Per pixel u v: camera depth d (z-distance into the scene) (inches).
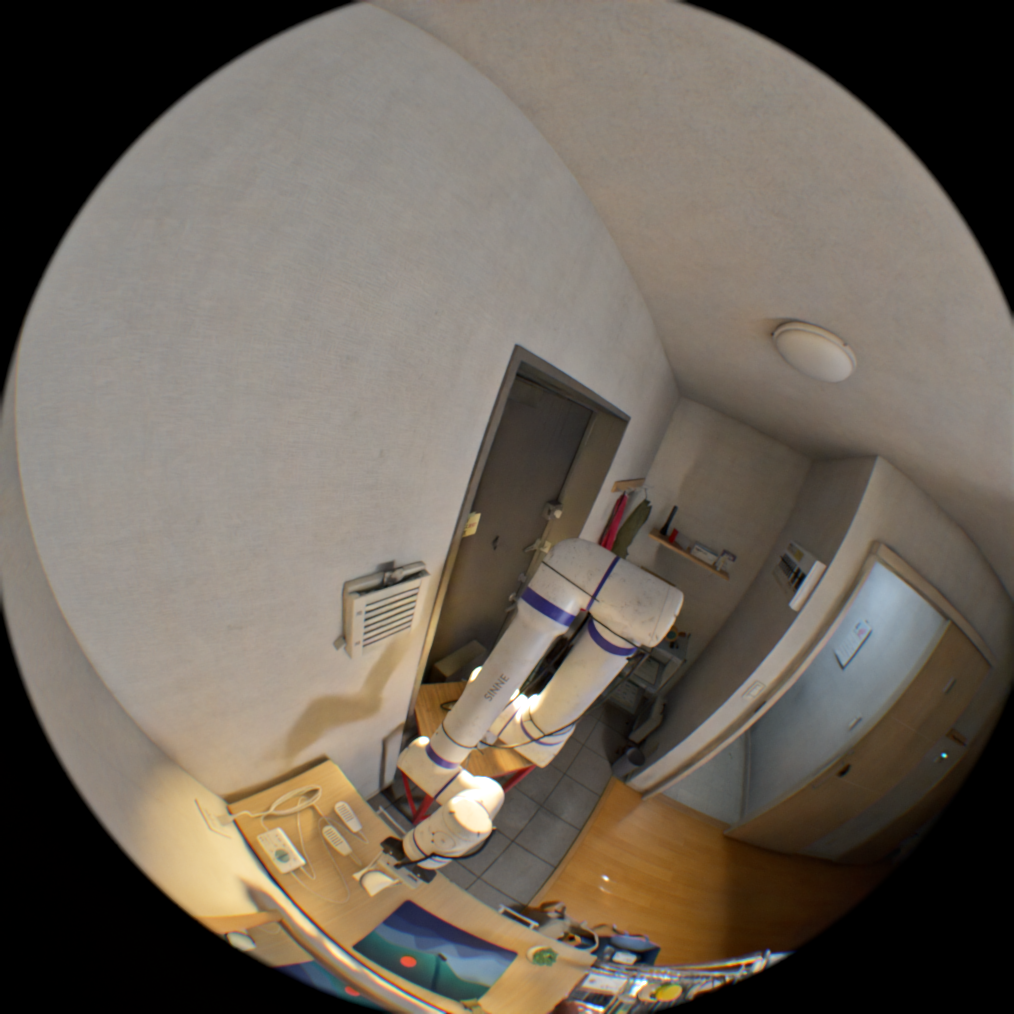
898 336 8.85
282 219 6.01
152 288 3.46
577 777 58.40
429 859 11.57
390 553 19.96
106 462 4.23
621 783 57.96
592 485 52.26
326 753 22.89
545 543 58.30
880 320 9.45
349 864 12.04
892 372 12.55
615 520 70.58
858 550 31.35
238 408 8.74
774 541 68.19
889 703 23.07
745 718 42.28
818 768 31.53
